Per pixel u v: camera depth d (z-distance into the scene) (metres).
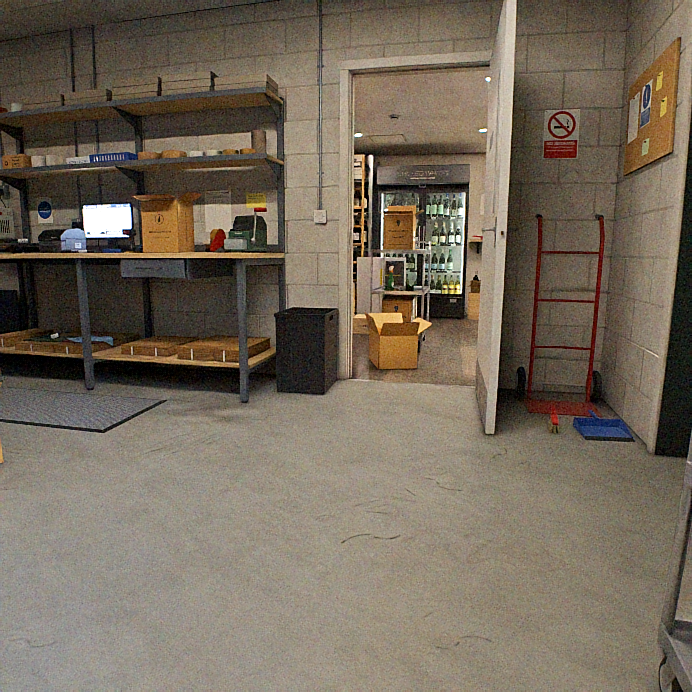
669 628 0.961
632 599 1.293
